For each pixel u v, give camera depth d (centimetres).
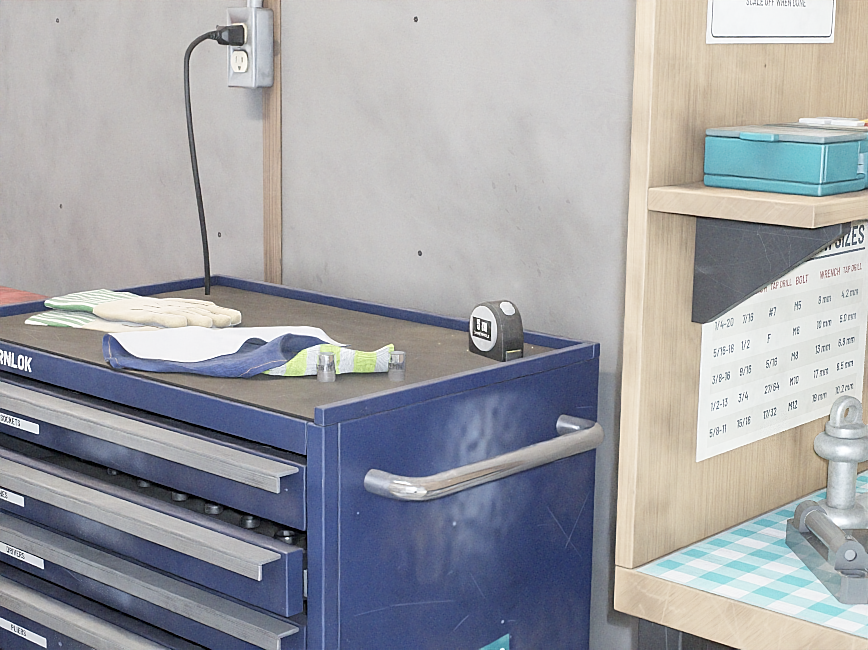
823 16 141.3
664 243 127.7
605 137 187.6
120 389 177.3
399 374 173.5
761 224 126.5
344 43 214.5
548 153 193.7
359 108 214.3
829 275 149.1
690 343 132.8
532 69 193.6
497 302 184.6
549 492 185.2
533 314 198.7
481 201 202.0
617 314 190.0
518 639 184.8
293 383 171.7
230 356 180.0
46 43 260.5
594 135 188.7
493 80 197.9
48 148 264.2
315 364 174.1
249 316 209.0
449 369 179.6
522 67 194.6
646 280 126.5
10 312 207.1
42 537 188.4
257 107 228.0
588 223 191.0
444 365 181.6
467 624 177.1
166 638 179.6
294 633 162.7
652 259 126.7
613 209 188.3
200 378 173.4
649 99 123.5
